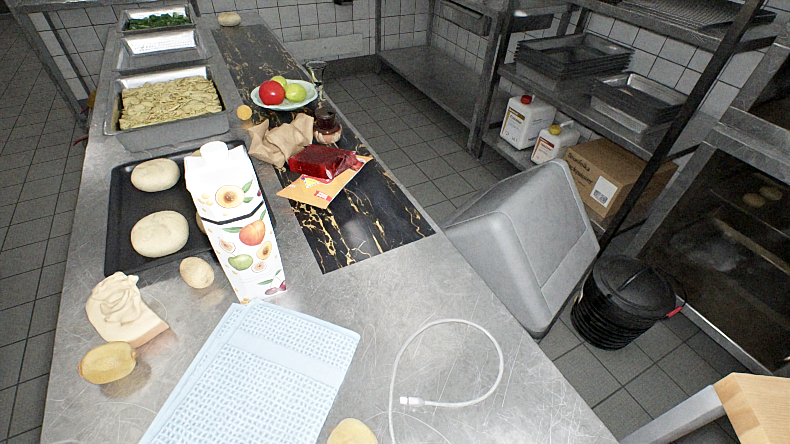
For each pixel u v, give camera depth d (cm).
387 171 78.2
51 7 175.4
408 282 57.1
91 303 48.6
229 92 103.1
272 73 113.6
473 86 276.7
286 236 63.3
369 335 50.3
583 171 175.4
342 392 44.6
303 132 83.7
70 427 40.3
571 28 214.3
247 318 50.2
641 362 141.1
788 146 99.4
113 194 66.5
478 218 78.3
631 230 196.1
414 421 42.5
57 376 44.3
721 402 38.2
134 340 45.9
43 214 187.6
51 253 168.9
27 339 137.6
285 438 39.6
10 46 362.5
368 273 58.1
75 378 44.2
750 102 104.1
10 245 171.3
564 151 192.9
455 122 275.4
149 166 68.9
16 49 356.7
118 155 78.9
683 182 127.4
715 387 39.1
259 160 79.4
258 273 49.2
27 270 161.2
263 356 46.4
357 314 52.6
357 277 57.4
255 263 47.7
